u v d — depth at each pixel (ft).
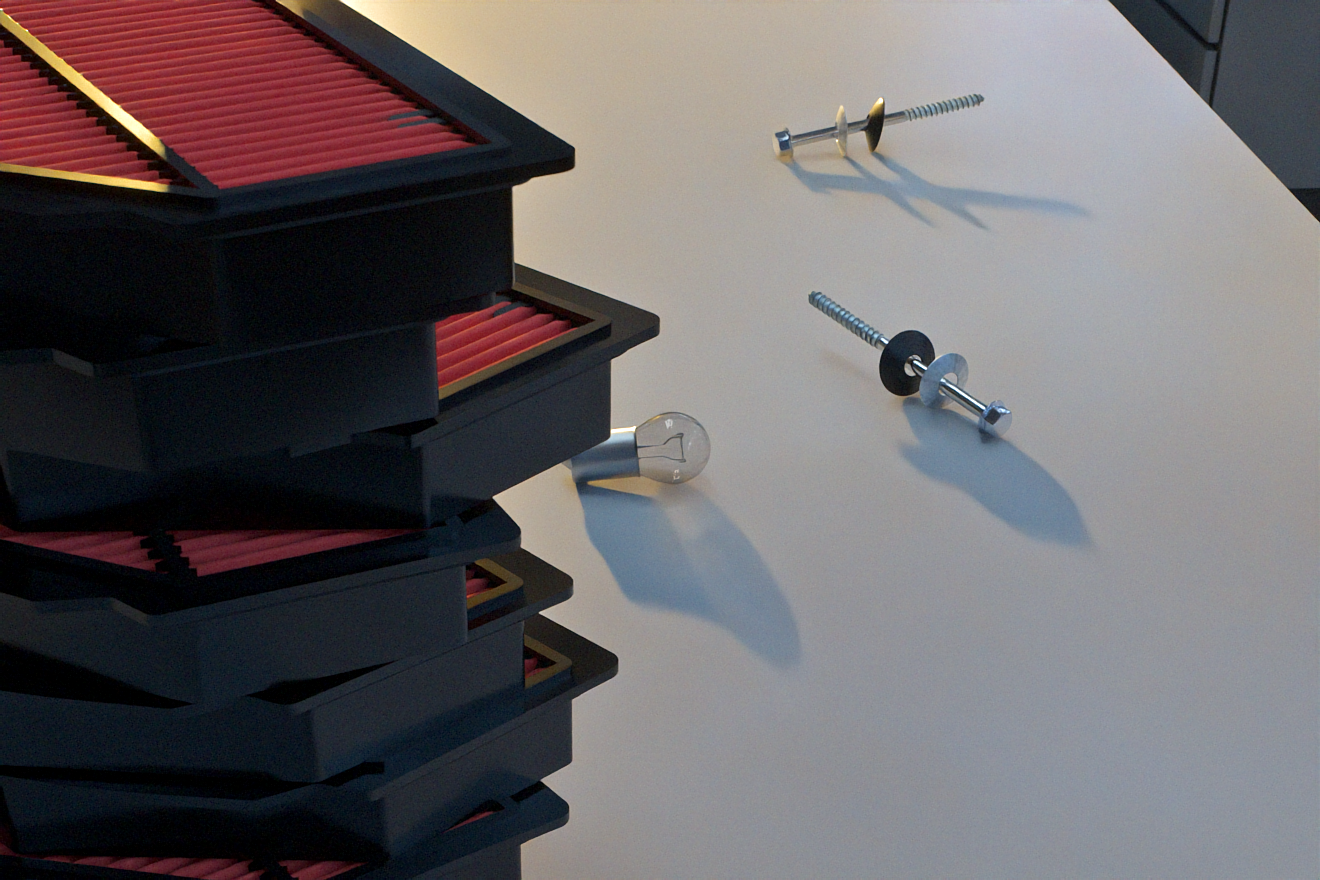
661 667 2.091
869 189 3.105
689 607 2.180
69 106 1.415
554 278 1.680
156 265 1.314
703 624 2.156
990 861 1.874
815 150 3.219
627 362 2.619
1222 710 2.079
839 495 2.380
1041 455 2.479
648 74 3.453
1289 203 3.142
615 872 1.837
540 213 2.976
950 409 2.560
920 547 2.298
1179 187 3.171
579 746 1.980
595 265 2.844
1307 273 2.939
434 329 1.443
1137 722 2.056
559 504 2.334
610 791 1.928
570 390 1.602
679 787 1.938
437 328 1.618
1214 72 9.669
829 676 2.093
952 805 1.936
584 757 1.967
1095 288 2.864
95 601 1.458
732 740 2.000
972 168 3.191
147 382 1.359
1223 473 2.466
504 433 1.563
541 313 1.641
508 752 1.734
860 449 2.469
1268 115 9.786
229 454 1.413
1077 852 1.890
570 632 1.797
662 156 3.169
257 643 1.511
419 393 1.459
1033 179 3.168
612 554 2.256
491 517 1.568
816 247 2.928
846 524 2.330
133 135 1.359
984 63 3.577
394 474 1.512
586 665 1.758
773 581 2.228
